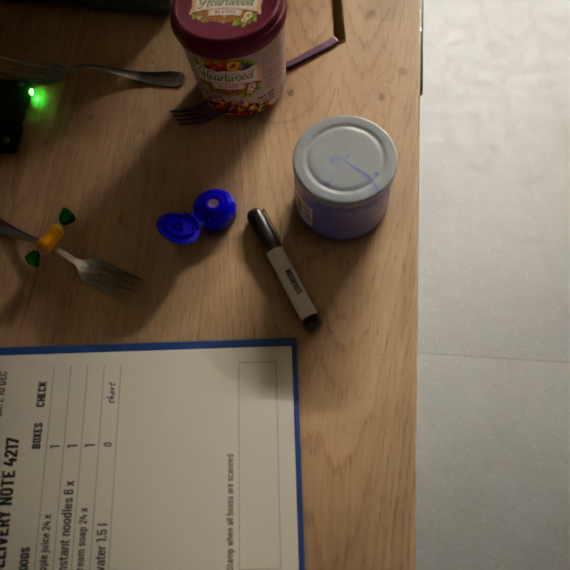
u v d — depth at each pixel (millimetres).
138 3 884
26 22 900
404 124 832
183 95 853
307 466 687
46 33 893
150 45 883
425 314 1712
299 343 734
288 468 681
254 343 731
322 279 760
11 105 835
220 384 714
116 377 718
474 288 1735
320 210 733
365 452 691
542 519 1531
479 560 1502
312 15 896
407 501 673
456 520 1533
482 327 1697
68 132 836
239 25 739
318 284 758
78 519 667
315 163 723
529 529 1524
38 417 704
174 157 821
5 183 812
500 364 1662
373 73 861
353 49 875
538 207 1816
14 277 767
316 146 731
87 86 861
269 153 821
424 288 1737
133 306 752
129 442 693
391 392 713
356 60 868
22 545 659
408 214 788
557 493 1551
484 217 1807
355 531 664
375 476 682
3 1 913
